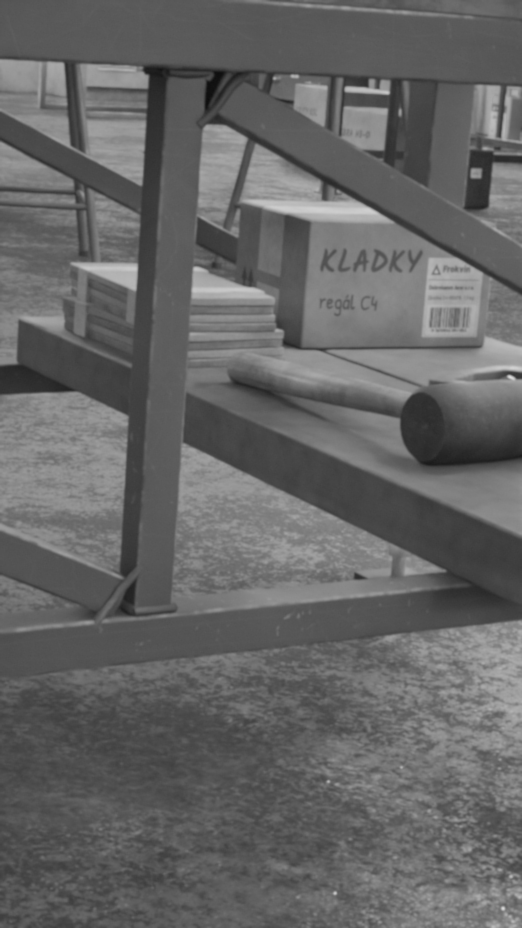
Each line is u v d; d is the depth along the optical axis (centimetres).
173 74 109.9
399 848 152.3
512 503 131.7
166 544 117.0
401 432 141.9
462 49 118.3
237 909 140.1
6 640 112.9
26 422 288.9
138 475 115.6
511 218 631.1
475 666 196.0
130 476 116.6
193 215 112.8
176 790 160.1
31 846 147.8
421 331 188.3
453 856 151.6
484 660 198.0
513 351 191.3
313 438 146.7
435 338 189.2
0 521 235.3
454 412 138.2
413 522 133.7
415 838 154.3
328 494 142.9
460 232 122.4
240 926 137.6
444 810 160.1
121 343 176.3
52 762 163.9
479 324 191.0
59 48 105.7
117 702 178.8
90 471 262.7
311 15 112.7
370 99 756.0
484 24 118.6
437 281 187.8
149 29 108.0
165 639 118.2
